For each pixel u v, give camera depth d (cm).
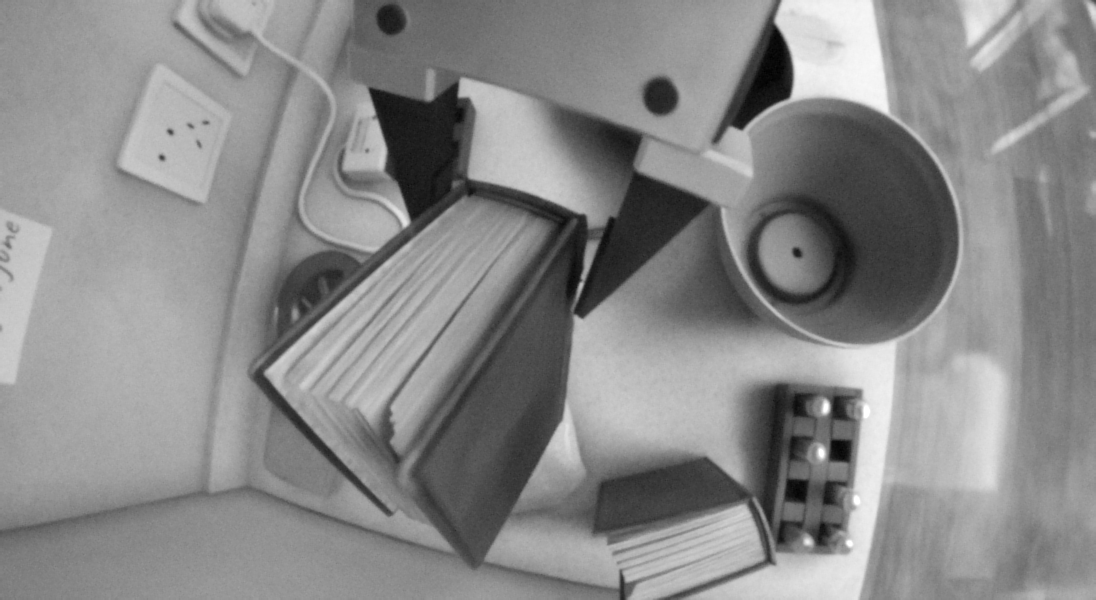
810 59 36.5
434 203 13.5
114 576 20.5
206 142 33.1
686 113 7.3
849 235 32.4
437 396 10.2
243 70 35.0
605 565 34.1
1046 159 100.1
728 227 32.7
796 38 36.9
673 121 7.5
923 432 100.0
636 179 10.7
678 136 7.7
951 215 23.2
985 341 99.1
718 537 21.6
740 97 9.2
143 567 22.5
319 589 26.6
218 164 35.6
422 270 12.5
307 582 27.1
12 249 20.1
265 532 32.8
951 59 110.9
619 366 36.3
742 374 34.2
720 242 28.2
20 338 21.1
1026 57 104.8
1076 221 95.6
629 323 36.6
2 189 19.0
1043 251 97.5
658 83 7.0
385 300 12.1
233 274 39.3
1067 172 97.8
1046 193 99.1
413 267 12.6
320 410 11.4
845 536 26.2
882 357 32.0
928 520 96.0
